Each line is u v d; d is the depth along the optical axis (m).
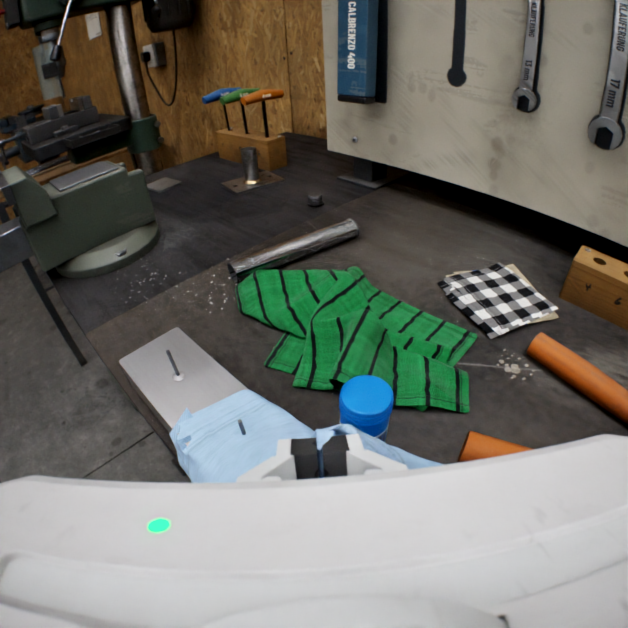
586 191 0.373
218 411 0.242
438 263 0.437
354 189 0.611
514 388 0.294
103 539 0.073
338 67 0.468
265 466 0.125
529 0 0.288
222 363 0.332
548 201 0.414
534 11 0.292
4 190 0.329
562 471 0.088
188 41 1.014
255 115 0.999
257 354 0.339
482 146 0.438
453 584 0.060
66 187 0.402
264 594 0.062
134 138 0.984
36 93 2.091
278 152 0.688
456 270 0.425
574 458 0.093
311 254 0.461
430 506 0.083
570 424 0.262
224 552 0.072
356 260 0.447
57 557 0.065
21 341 1.660
